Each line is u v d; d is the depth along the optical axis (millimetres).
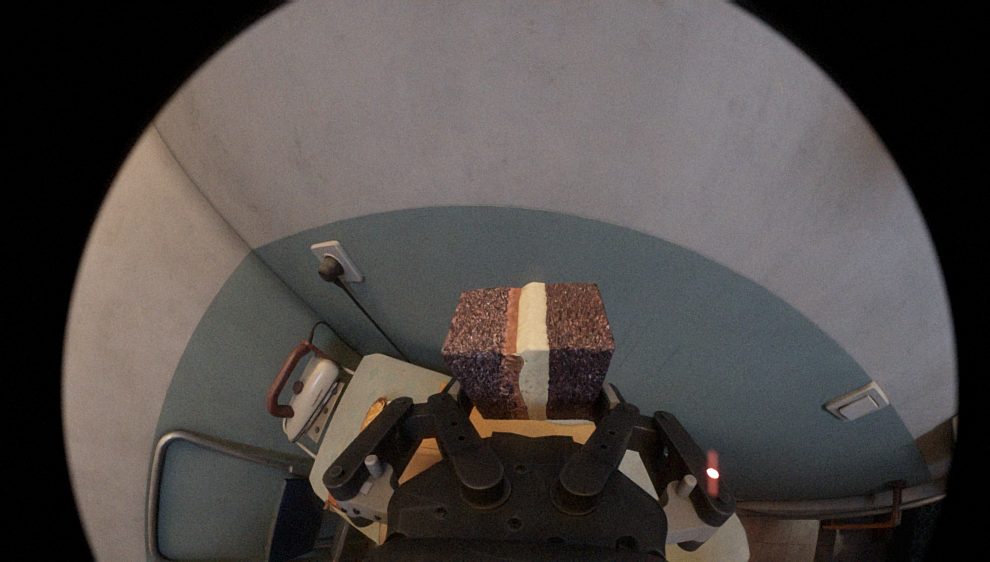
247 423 387
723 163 55
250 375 379
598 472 56
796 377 138
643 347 236
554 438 83
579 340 84
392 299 334
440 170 124
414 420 101
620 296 187
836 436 143
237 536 325
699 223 96
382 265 256
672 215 102
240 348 335
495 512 54
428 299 304
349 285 329
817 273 60
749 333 142
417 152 110
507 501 58
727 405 250
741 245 90
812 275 64
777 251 74
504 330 93
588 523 50
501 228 165
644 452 96
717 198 75
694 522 50
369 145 102
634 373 290
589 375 98
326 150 100
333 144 96
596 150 85
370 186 142
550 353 88
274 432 482
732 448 364
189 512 185
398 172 128
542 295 101
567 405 124
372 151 107
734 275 110
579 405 123
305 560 526
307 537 554
